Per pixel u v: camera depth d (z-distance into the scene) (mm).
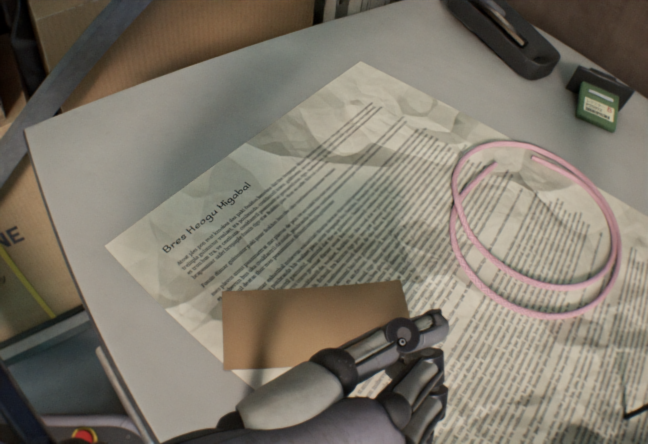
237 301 251
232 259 273
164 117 365
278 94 401
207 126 362
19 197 634
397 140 369
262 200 311
